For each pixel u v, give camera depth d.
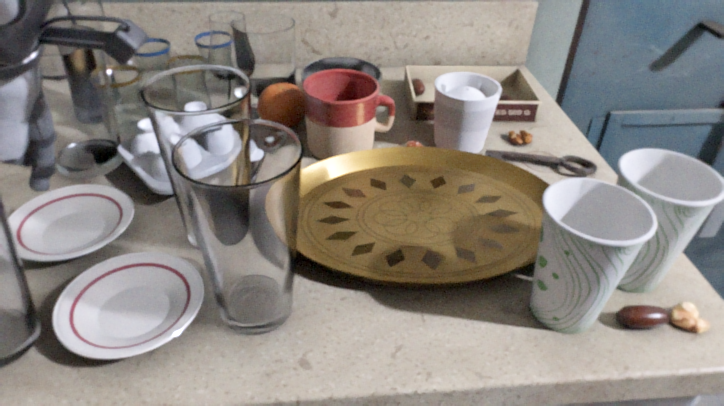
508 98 0.755
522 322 0.464
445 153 0.645
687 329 0.459
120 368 0.419
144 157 0.604
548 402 0.435
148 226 0.553
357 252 0.523
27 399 0.397
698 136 1.149
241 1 0.814
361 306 0.475
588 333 0.456
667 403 0.486
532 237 0.547
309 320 0.461
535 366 0.429
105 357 0.405
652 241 0.452
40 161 0.466
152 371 0.418
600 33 0.996
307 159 0.659
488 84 0.669
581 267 0.404
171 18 0.806
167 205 0.581
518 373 0.424
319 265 0.514
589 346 0.446
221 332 0.449
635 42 1.013
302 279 0.499
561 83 1.000
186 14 0.804
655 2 0.971
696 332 0.460
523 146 0.694
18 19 0.309
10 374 0.413
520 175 0.615
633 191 0.442
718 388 0.445
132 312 0.457
